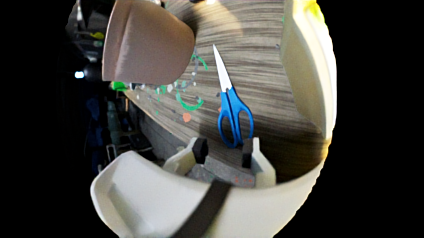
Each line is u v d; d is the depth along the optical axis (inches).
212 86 6.84
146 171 2.54
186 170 3.50
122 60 4.89
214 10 6.76
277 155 3.83
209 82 7.01
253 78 5.08
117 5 3.08
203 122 7.24
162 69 7.27
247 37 5.25
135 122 121.70
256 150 2.58
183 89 8.67
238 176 35.09
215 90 6.69
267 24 4.35
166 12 5.59
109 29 3.33
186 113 8.35
